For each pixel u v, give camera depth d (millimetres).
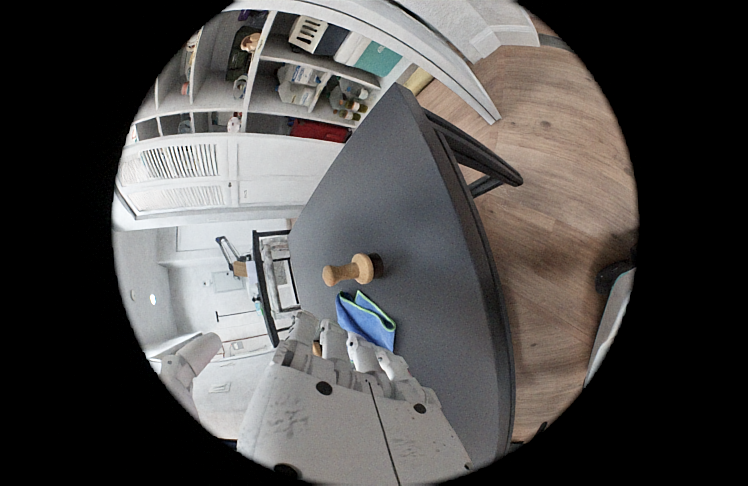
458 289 153
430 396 69
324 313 417
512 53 500
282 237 951
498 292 175
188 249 2154
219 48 618
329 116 1218
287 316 855
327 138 1337
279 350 57
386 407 50
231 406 369
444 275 165
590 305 380
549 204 541
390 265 223
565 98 390
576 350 382
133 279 915
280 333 3007
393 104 198
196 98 665
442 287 167
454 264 156
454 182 170
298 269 563
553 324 503
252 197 1415
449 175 169
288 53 720
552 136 487
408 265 200
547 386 441
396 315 219
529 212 610
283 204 1701
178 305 2048
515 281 663
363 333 253
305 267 497
